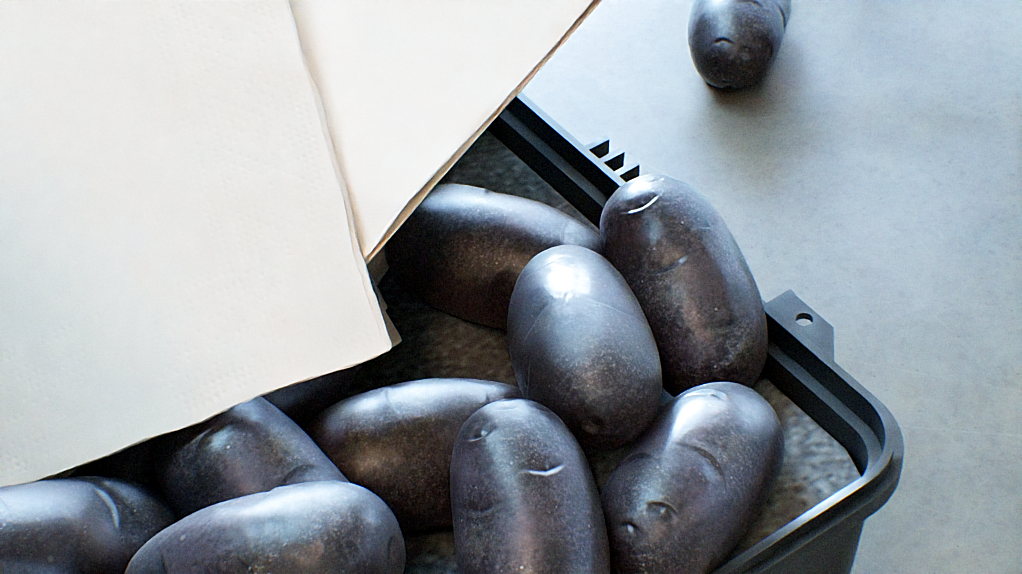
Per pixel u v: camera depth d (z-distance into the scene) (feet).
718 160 3.415
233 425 2.194
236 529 2.000
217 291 2.223
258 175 2.250
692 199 2.459
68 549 2.113
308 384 2.358
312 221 2.219
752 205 3.343
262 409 2.221
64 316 2.248
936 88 3.514
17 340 2.252
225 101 2.290
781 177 3.383
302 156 2.245
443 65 2.302
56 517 2.122
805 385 2.474
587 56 3.598
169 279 2.237
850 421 2.435
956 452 2.996
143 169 2.284
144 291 2.237
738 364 2.413
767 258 3.263
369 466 2.287
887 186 3.362
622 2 3.694
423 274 2.520
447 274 2.506
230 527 2.004
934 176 3.374
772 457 2.307
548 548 2.146
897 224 3.304
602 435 2.267
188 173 2.272
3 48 2.364
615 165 2.728
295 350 2.184
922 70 3.546
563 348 2.262
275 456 2.186
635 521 2.214
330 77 2.339
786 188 3.366
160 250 2.250
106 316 2.237
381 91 2.309
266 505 2.011
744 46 3.424
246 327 2.203
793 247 3.277
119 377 2.212
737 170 3.398
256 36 2.307
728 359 2.408
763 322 2.446
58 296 2.255
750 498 2.274
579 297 2.305
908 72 3.543
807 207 3.336
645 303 2.429
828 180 3.375
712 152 3.428
